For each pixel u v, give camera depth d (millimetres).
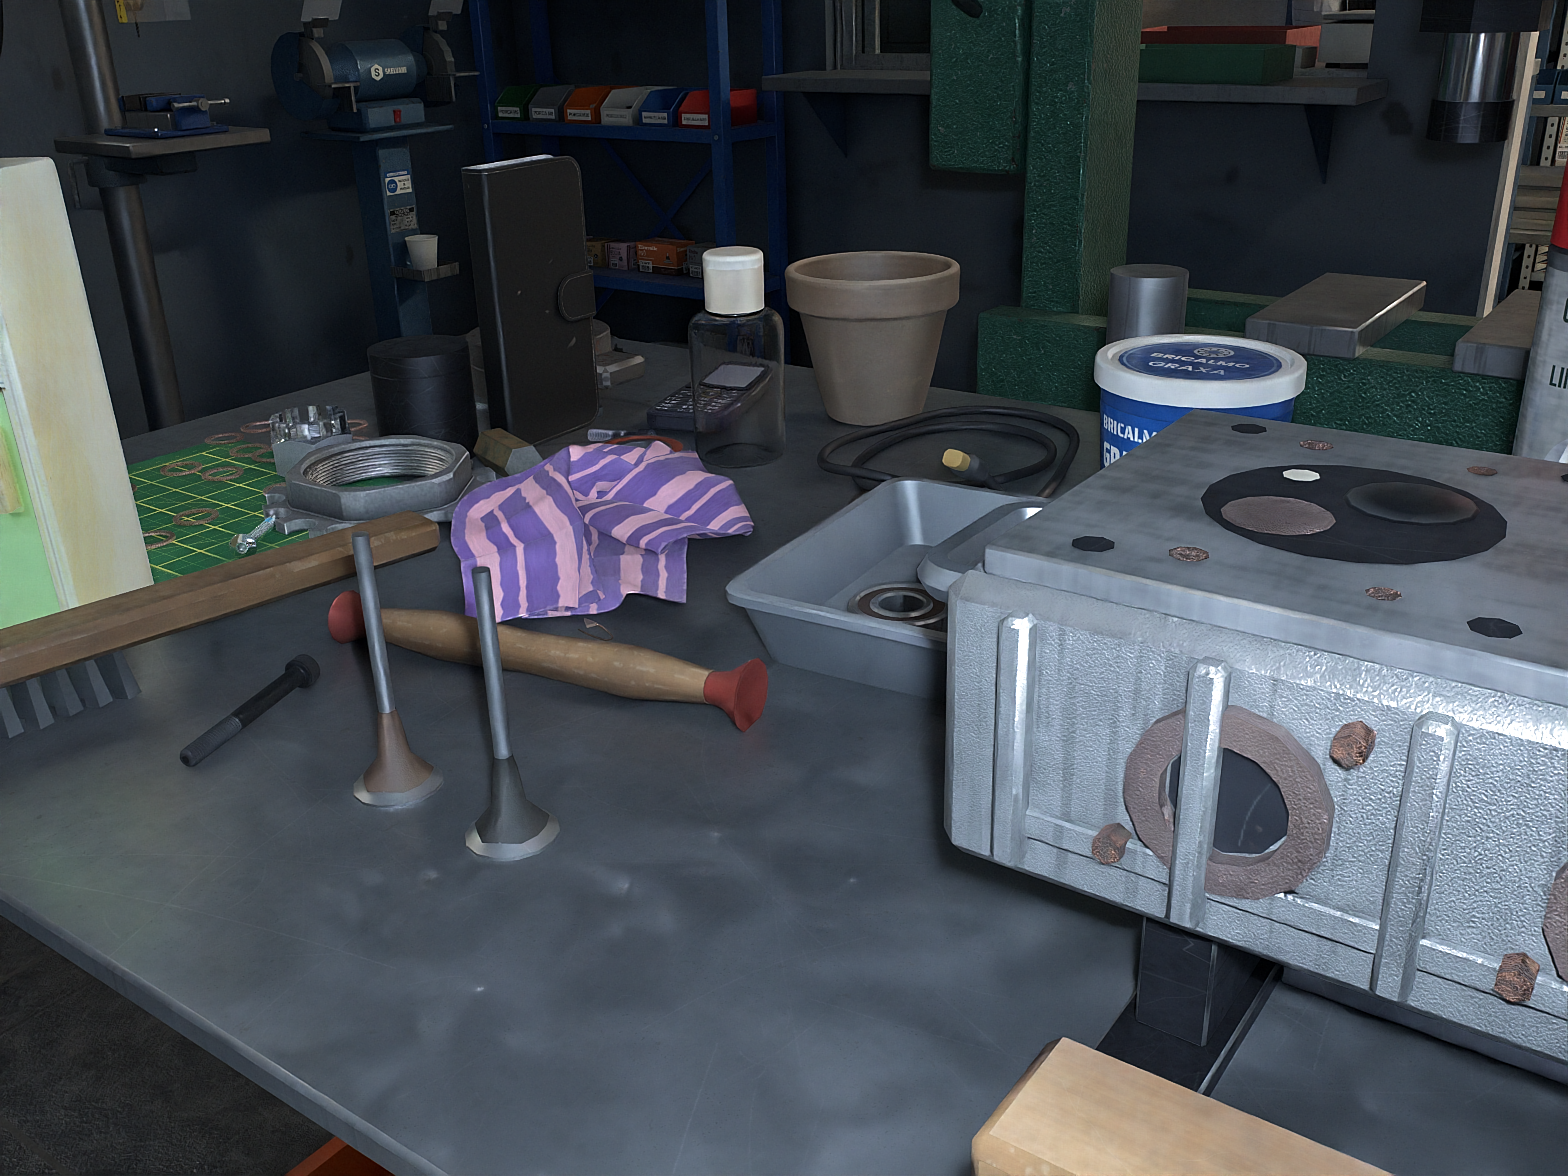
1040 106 1264
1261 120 2736
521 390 886
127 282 2773
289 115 3279
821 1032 398
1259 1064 381
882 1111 369
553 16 3673
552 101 3565
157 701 595
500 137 3617
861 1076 381
